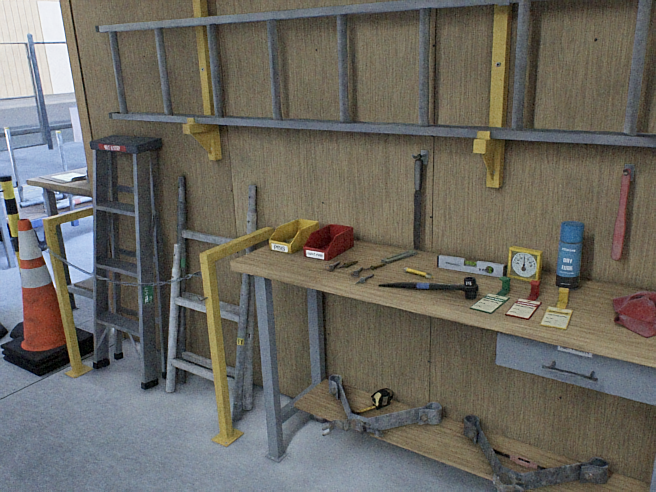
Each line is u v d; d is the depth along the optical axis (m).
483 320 1.648
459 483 2.246
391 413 2.239
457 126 1.916
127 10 2.708
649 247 1.758
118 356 3.244
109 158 2.985
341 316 2.508
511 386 2.148
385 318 2.381
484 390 2.217
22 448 2.545
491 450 2.017
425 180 2.108
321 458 2.412
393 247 2.239
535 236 1.942
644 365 1.439
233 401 2.672
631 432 1.948
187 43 2.559
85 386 3.006
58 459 2.467
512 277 1.907
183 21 2.363
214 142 2.584
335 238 2.143
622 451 1.983
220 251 2.330
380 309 2.382
